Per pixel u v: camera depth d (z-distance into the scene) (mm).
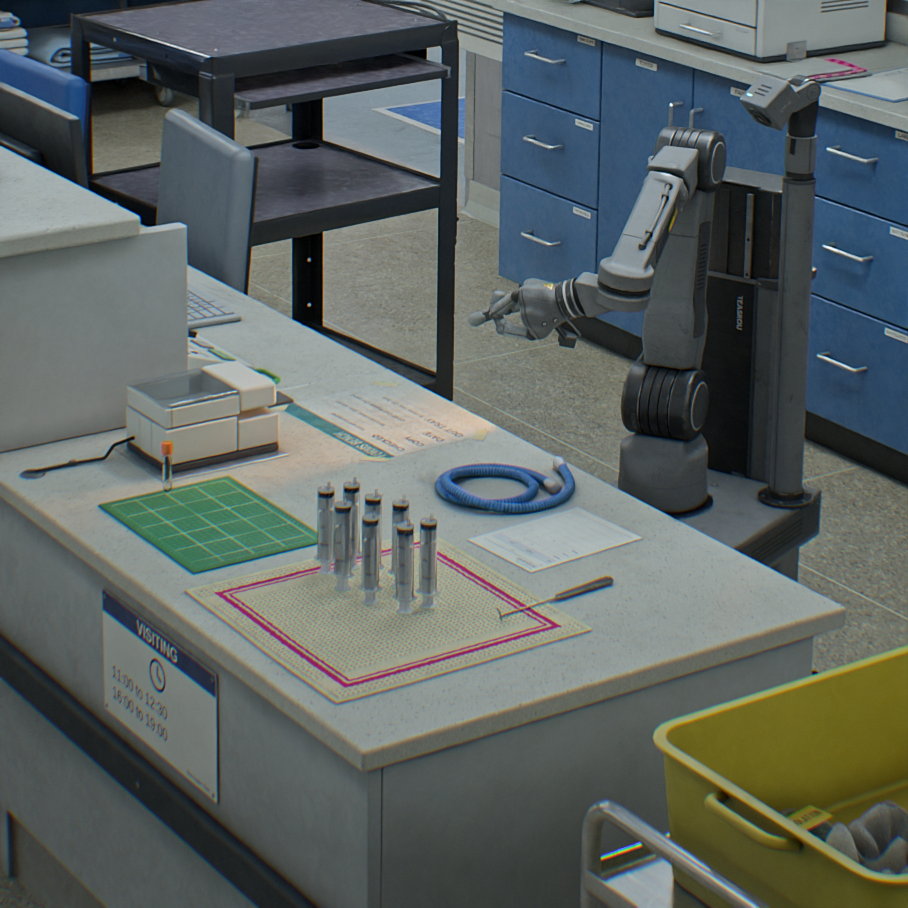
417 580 3656
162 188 5373
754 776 2962
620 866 2911
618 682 3385
